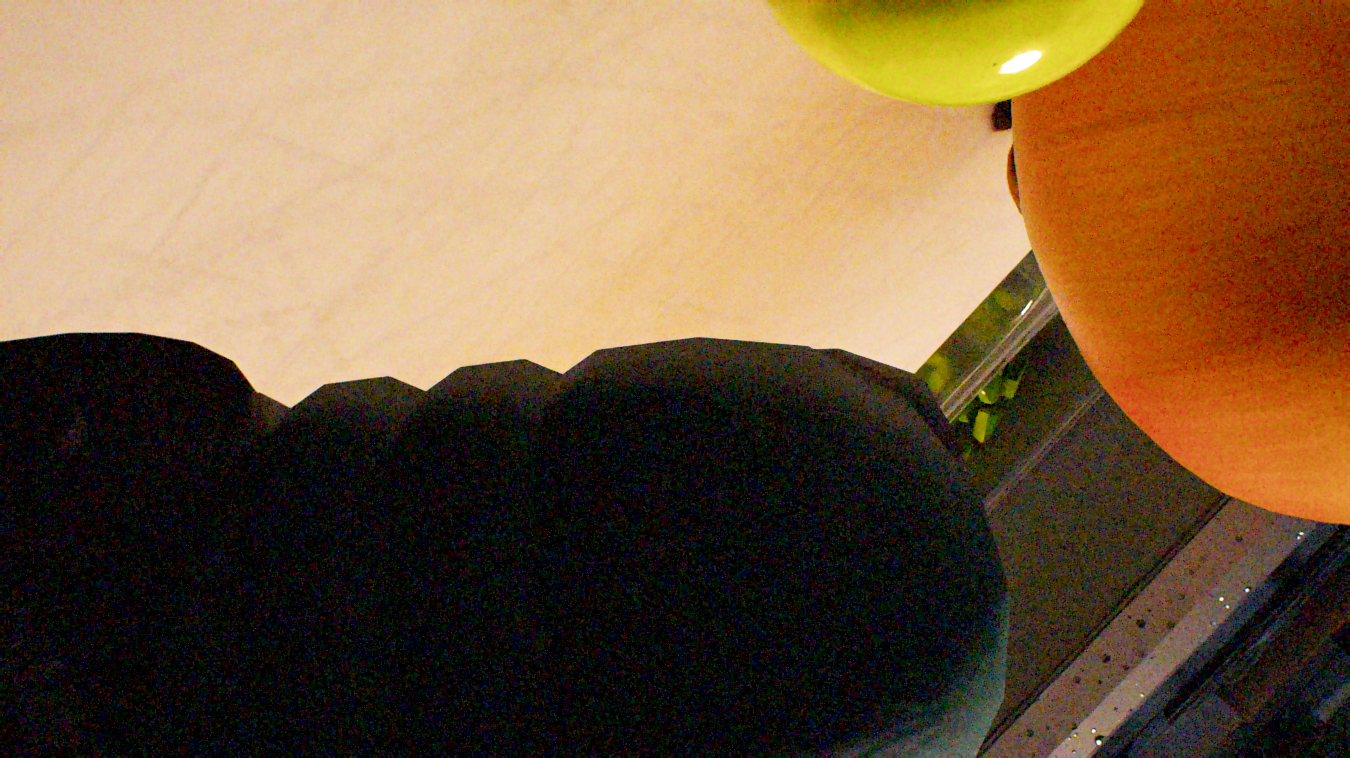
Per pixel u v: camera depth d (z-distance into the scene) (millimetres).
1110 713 961
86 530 67
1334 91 250
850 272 327
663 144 250
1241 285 257
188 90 179
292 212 204
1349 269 252
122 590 67
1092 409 970
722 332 306
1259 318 257
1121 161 262
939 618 68
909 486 69
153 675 68
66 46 164
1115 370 274
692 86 244
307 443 70
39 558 67
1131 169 261
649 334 288
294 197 202
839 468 68
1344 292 253
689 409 69
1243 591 954
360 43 192
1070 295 274
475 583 67
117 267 190
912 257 342
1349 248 252
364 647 68
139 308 197
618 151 243
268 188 198
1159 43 258
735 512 67
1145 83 259
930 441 72
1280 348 258
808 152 282
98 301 191
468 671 67
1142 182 260
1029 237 279
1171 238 259
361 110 200
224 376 74
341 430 71
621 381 71
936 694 68
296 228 206
